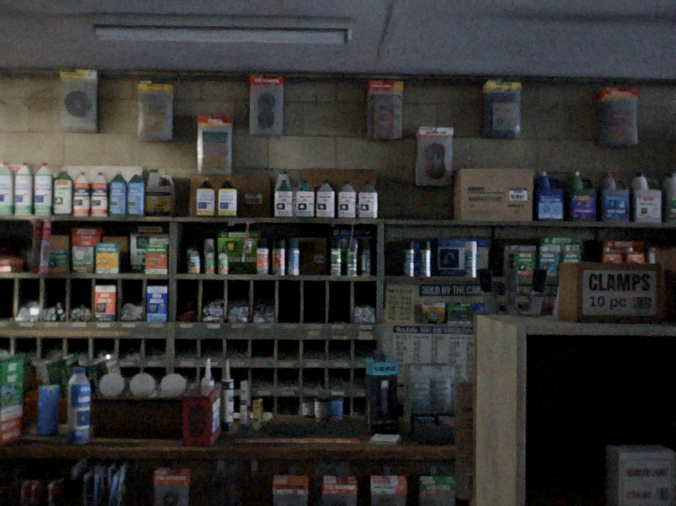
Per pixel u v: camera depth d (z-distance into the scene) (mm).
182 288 5467
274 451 3524
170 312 5192
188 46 4909
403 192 5572
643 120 5622
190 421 3553
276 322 5214
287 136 5557
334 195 5358
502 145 5594
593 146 5610
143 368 5143
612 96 5484
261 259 5228
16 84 5515
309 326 5162
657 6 4086
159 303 5176
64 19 4396
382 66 5343
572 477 2232
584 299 1977
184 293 5466
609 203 5287
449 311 5514
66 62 5322
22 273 5171
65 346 5127
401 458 3538
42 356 5178
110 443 3601
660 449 1917
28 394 4027
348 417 4288
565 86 5611
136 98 5535
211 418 3605
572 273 2021
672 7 4099
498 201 5273
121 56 5157
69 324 5125
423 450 3542
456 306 5513
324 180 5245
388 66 5346
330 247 5331
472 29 4507
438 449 3548
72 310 5211
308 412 4226
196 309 5467
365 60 5198
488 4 4080
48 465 3568
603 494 2065
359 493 3602
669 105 5628
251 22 4305
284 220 5207
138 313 5189
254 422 3935
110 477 3482
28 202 5184
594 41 4719
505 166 5593
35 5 4164
